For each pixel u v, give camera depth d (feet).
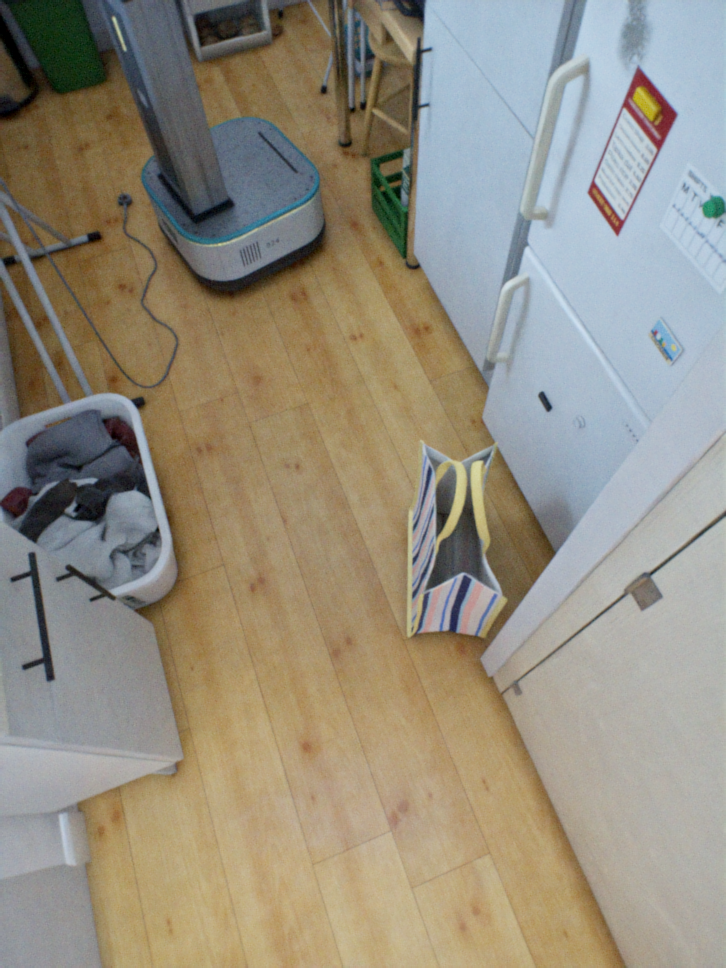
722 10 2.205
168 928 4.448
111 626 3.964
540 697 4.019
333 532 5.733
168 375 6.558
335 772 4.861
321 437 6.175
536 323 4.337
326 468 6.023
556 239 3.735
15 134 8.366
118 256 7.324
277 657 5.258
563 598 2.965
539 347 4.417
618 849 3.552
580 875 4.514
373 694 5.105
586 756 3.535
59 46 8.192
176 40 4.956
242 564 5.625
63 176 7.966
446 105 4.663
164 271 7.199
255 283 7.076
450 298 5.963
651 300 3.107
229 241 6.256
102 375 6.582
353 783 4.823
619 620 2.539
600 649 2.826
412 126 5.589
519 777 4.807
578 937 4.354
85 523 4.877
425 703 5.063
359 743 4.947
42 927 3.866
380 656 5.236
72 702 3.045
